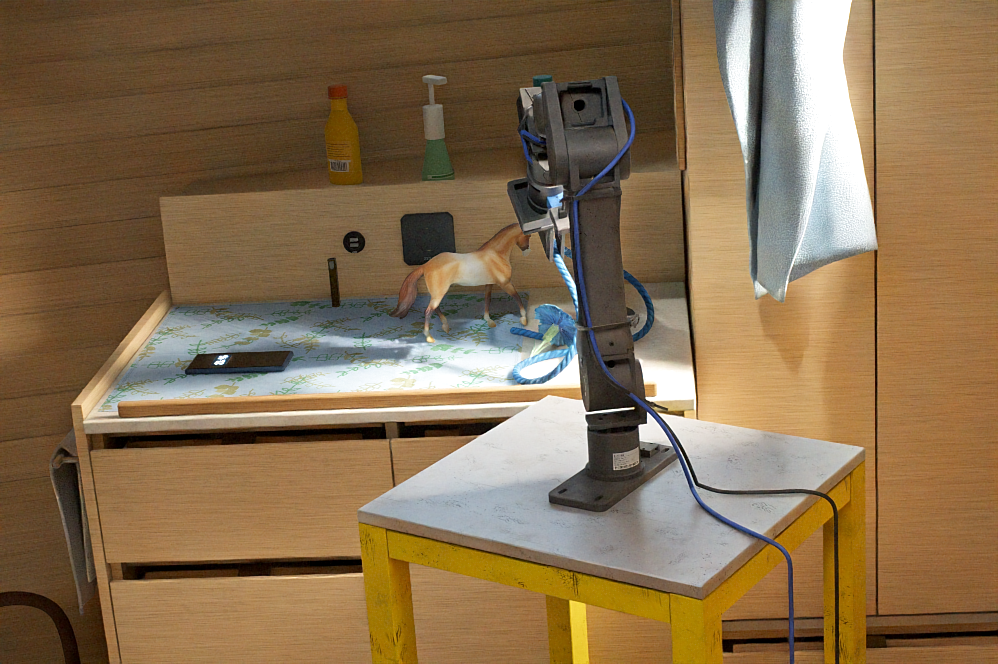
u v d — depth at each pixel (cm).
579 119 215.2
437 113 300.8
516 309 287.4
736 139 258.0
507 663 261.5
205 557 259.5
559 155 209.0
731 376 269.0
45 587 322.8
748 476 215.6
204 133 318.1
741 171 259.4
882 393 268.3
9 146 313.0
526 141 239.9
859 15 251.5
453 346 272.4
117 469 256.2
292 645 263.0
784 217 244.0
